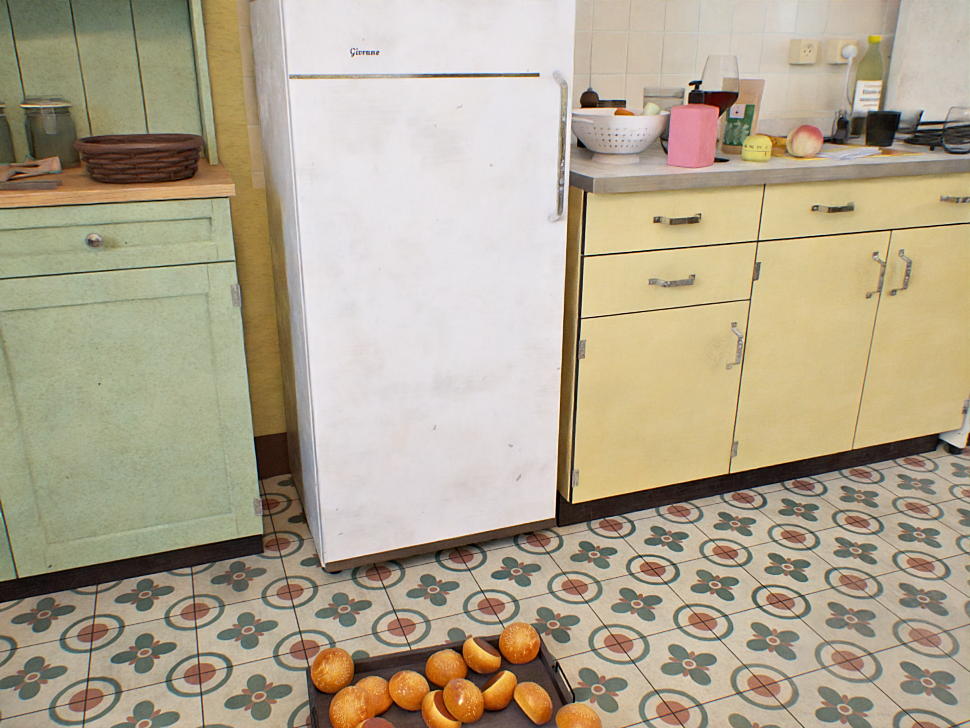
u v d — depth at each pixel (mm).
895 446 2429
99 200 1531
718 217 1868
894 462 2429
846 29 2497
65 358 1621
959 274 2193
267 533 2060
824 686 1576
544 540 2037
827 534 2068
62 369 1626
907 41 2496
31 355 1597
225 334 1707
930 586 1870
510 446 1865
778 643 1689
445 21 1505
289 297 1824
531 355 1804
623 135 1907
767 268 1964
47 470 1681
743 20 2367
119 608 1783
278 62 1546
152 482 1766
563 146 1618
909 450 2457
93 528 1754
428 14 1491
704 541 2036
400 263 1629
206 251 1639
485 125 1596
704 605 1802
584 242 1772
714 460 2111
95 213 1547
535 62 1589
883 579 1894
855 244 2034
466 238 1660
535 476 1917
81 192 1516
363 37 1465
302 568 1923
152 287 1626
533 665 1607
